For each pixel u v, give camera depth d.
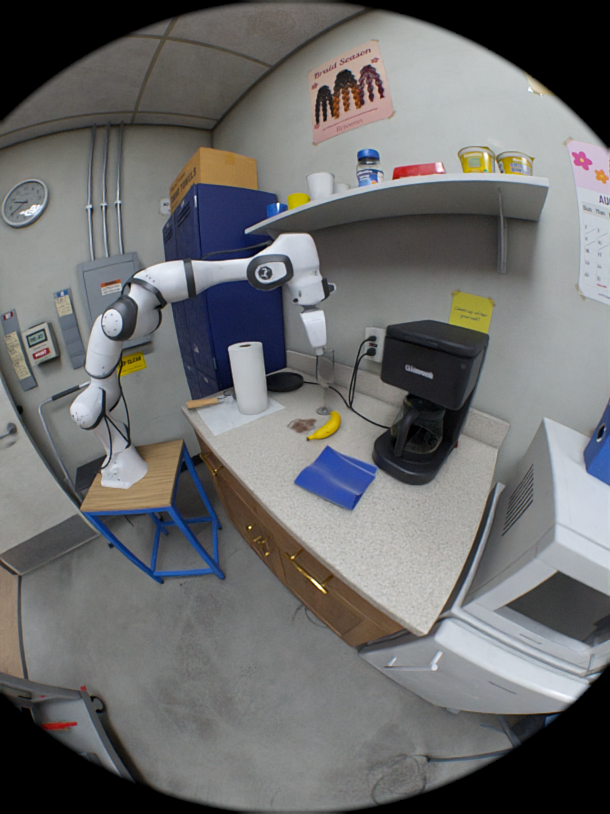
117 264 0.895
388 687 0.450
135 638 0.613
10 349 0.633
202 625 0.759
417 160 0.357
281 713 0.392
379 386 0.803
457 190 0.261
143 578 0.939
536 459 0.279
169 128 0.647
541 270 0.281
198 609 0.835
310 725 0.335
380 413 0.744
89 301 0.869
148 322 0.520
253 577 1.025
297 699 0.454
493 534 0.327
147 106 0.391
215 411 0.812
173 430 1.610
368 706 0.386
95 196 0.651
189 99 0.450
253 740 0.261
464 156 0.210
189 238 0.714
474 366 0.317
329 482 0.460
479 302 0.451
